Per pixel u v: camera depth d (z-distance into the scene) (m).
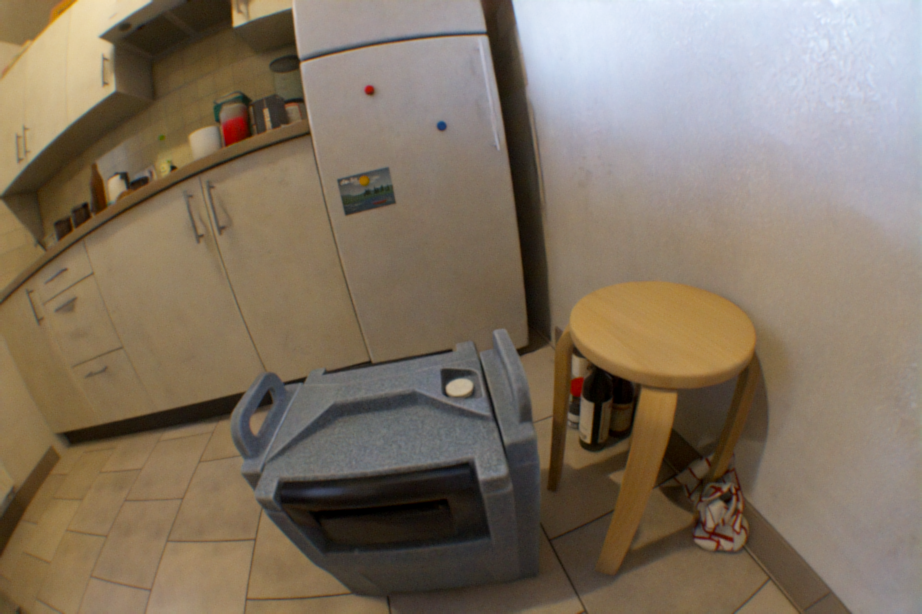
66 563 0.334
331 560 0.353
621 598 0.410
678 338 0.361
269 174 0.815
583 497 0.639
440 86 0.797
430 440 0.345
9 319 0.553
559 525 0.590
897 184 0.120
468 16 0.725
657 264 0.605
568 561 0.510
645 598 0.394
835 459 0.240
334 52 0.701
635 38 0.431
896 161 0.112
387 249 0.937
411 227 0.931
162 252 0.787
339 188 0.839
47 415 0.755
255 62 1.051
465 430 0.353
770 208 0.321
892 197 0.132
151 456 0.879
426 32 0.724
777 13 0.171
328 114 0.755
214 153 0.725
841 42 0.112
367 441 0.354
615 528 0.406
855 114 0.143
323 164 0.804
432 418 0.373
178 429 1.038
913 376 0.126
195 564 0.511
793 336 0.323
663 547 0.473
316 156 0.794
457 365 0.445
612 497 0.618
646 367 0.328
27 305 0.595
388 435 0.359
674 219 0.524
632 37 0.436
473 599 0.474
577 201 0.836
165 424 1.046
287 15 0.824
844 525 0.196
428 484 0.302
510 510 0.322
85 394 0.819
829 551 0.208
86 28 0.431
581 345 0.405
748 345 0.310
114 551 0.463
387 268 0.957
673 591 0.385
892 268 0.152
